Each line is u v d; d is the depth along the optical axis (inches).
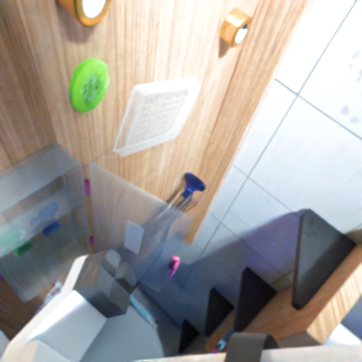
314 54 17.64
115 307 4.39
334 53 17.00
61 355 4.02
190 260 46.06
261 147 23.88
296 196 24.52
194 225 36.87
